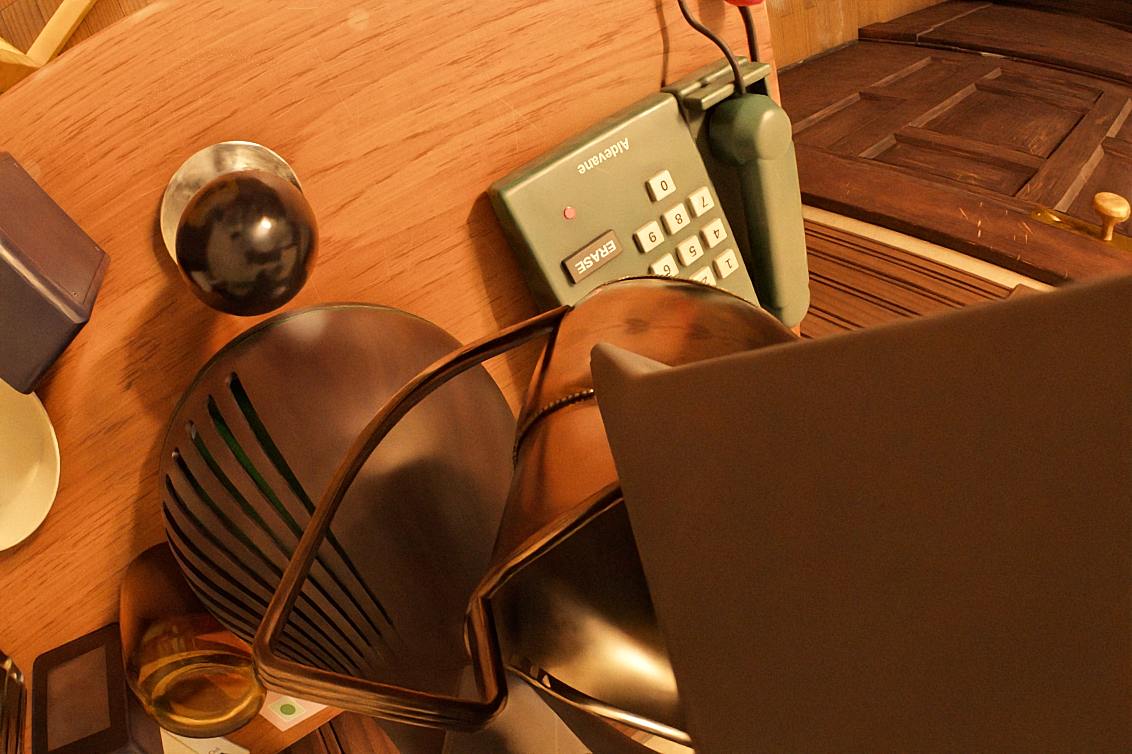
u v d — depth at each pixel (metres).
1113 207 0.546
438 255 0.308
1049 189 0.710
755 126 0.313
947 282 0.600
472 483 0.208
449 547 0.185
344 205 0.270
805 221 0.776
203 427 0.196
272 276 0.177
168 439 0.210
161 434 0.260
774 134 0.318
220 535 0.185
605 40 0.307
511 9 0.272
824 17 1.427
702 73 0.331
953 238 0.645
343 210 0.271
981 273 0.608
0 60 0.375
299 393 0.197
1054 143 0.831
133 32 0.186
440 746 0.140
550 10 0.283
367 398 0.203
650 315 0.126
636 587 0.124
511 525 0.085
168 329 0.245
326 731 0.406
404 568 0.176
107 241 0.215
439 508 0.193
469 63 0.273
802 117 1.124
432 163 0.286
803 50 1.433
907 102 1.073
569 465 0.088
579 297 0.321
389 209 0.284
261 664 0.056
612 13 0.302
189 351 0.254
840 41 1.499
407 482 0.192
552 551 0.115
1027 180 0.753
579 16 0.292
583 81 0.311
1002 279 0.589
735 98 0.323
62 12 0.524
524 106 0.299
